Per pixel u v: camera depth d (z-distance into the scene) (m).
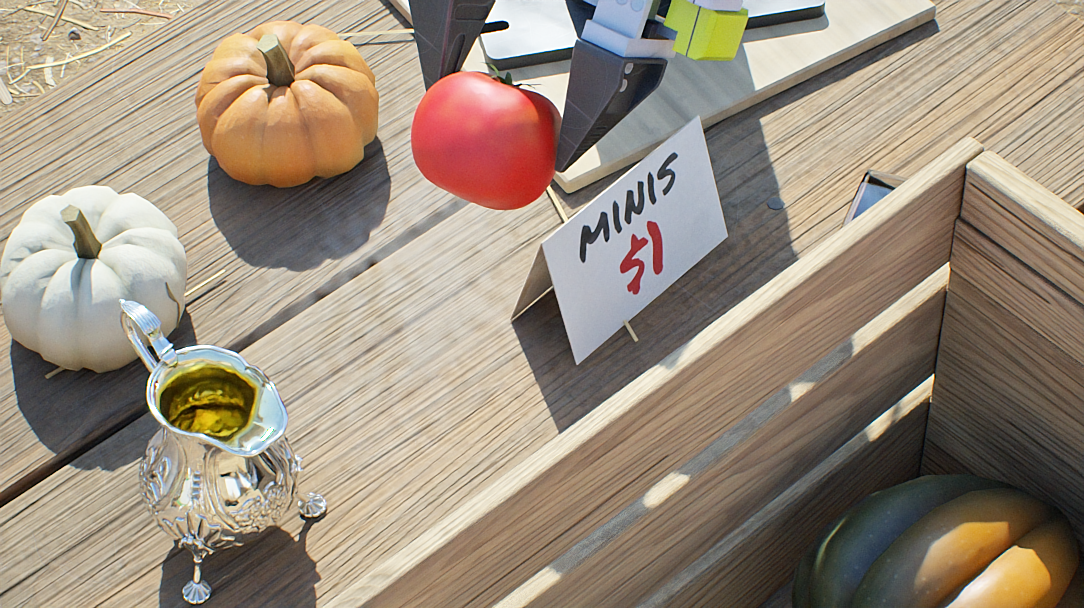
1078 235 1.044
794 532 1.163
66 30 2.756
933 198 1.071
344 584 1.209
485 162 1.150
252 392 1.161
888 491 1.097
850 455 1.163
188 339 1.304
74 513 1.236
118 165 1.380
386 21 1.447
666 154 1.290
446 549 0.956
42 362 1.295
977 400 1.153
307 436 1.264
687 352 1.010
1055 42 1.432
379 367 1.291
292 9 1.454
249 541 1.191
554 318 1.310
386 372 1.289
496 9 1.425
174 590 1.208
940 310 1.138
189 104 1.408
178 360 1.171
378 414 1.273
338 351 1.298
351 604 0.937
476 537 0.966
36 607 1.202
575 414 1.271
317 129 1.334
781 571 1.178
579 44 1.137
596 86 1.138
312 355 1.296
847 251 1.044
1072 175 1.369
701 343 1.013
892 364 1.135
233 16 1.452
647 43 1.140
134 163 1.381
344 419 1.271
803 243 1.340
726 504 1.098
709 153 1.381
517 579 1.007
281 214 1.356
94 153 1.386
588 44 1.135
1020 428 1.139
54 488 1.246
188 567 1.216
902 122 1.394
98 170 1.378
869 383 1.129
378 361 1.294
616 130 1.378
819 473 1.156
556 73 1.405
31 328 1.264
